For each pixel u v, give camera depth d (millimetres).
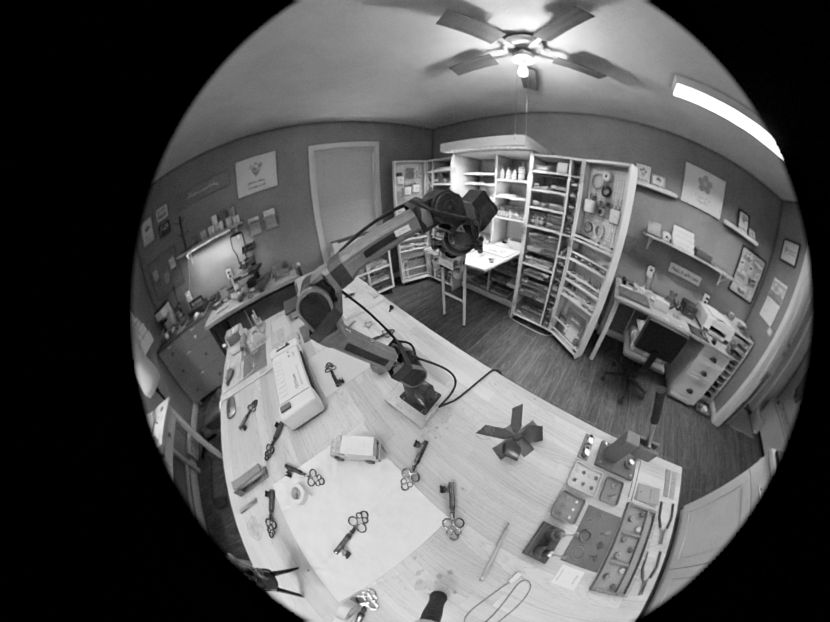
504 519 286
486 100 1468
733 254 793
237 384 414
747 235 560
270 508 161
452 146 1735
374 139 1975
